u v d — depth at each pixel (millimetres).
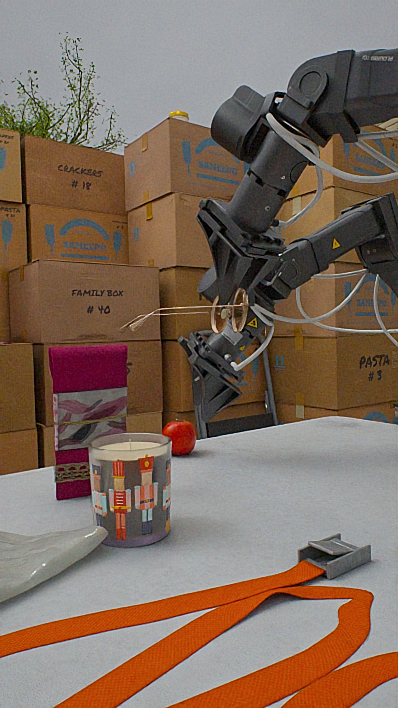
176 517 544
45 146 2236
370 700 270
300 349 2194
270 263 617
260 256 596
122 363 625
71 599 380
